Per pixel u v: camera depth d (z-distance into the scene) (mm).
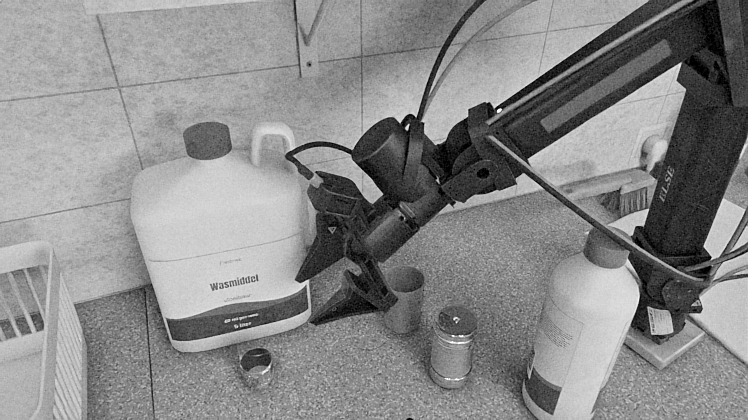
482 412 622
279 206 598
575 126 515
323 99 732
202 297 632
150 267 598
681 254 624
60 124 623
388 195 567
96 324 725
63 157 644
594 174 1041
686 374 670
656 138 1034
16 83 584
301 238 643
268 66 678
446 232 896
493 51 796
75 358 615
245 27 641
